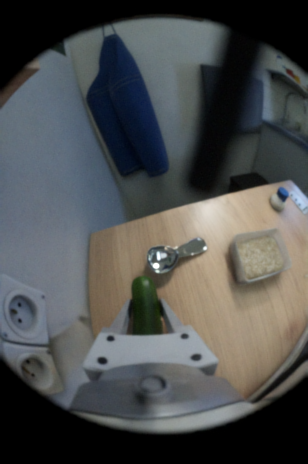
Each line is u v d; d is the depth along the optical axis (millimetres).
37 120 122
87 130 404
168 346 62
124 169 696
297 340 74
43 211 167
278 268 163
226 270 208
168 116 546
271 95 359
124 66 233
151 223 296
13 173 95
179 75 352
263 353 96
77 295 194
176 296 199
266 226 239
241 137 688
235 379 79
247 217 262
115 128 512
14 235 96
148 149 554
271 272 164
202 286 201
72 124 279
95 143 489
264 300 158
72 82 211
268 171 745
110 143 563
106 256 264
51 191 195
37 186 155
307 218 218
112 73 252
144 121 450
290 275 164
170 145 691
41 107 118
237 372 89
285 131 412
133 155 653
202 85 402
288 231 217
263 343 109
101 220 422
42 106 120
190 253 231
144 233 284
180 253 231
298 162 433
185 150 734
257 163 834
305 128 501
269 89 321
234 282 193
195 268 222
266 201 278
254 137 685
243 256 193
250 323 142
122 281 228
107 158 654
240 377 78
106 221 465
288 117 432
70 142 275
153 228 287
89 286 228
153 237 274
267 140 615
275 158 621
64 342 103
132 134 501
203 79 345
